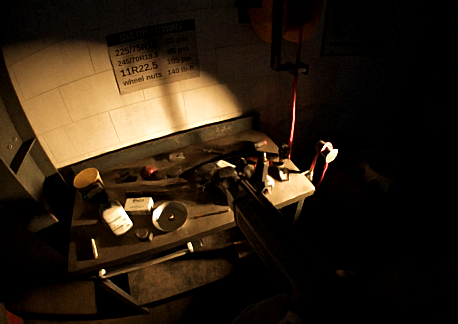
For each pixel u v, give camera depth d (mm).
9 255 1185
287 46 1164
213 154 1205
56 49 703
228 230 1602
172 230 815
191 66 1034
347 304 334
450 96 1411
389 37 1394
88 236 813
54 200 1034
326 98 1552
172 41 918
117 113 1025
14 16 490
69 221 1143
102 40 782
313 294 368
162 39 893
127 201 912
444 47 1345
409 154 2041
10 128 716
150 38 868
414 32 1457
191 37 941
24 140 818
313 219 1896
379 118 2047
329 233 1727
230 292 1449
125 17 765
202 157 1188
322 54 1268
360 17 1173
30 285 1314
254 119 1348
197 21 904
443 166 2098
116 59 861
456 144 1849
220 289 1467
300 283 392
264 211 527
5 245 1117
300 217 1922
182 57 987
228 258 1431
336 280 383
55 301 1266
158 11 807
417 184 1109
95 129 1020
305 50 1223
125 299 1053
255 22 817
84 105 921
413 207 990
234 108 1301
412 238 1624
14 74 649
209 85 1144
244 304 1378
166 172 1050
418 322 1054
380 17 1220
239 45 1061
